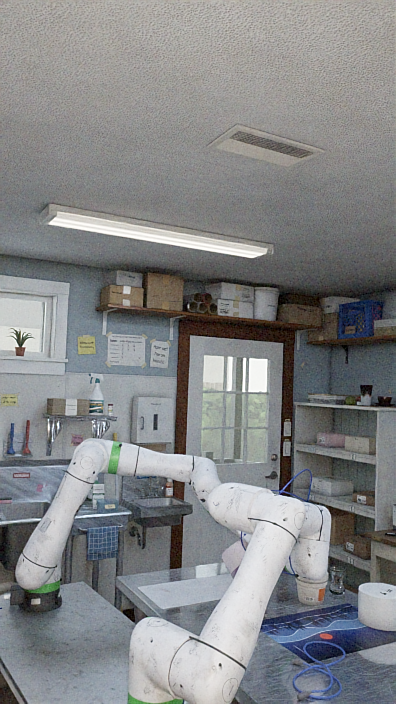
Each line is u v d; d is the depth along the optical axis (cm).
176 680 126.1
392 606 181.0
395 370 426.5
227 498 153.5
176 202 246.6
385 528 382.7
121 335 399.5
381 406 409.5
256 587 133.3
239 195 234.7
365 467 443.4
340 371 478.6
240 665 125.0
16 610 206.9
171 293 389.9
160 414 399.5
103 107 163.7
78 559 380.2
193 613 189.4
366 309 414.9
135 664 135.3
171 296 389.8
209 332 431.4
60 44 133.8
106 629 193.7
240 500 150.4
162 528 410.0
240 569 137.6
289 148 185.5
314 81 145.9
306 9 118.3
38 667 166.5
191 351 426.0
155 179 219.8
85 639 185.7
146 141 185.6
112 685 158.1
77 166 209.4
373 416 439.2
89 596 223.0
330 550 416.5
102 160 202.9
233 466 440.7
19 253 357.9
